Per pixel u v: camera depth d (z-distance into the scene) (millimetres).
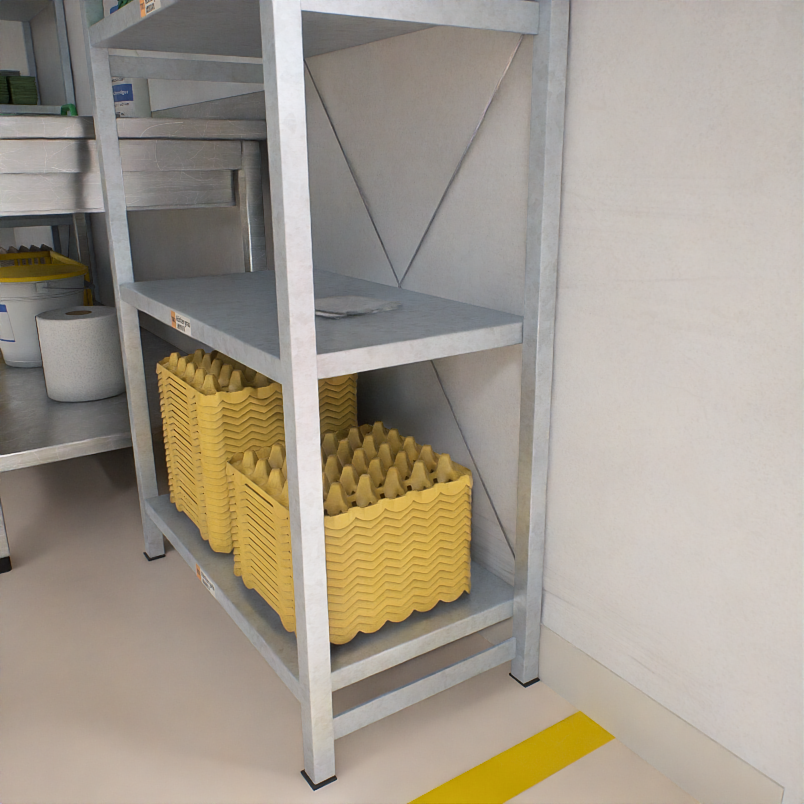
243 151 1647
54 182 1515
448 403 1316
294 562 956
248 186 1670
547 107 976
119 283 1462
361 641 1111
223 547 1350
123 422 1713
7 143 1412
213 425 1282
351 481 1142
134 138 1494
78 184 1539
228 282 1461
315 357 877
